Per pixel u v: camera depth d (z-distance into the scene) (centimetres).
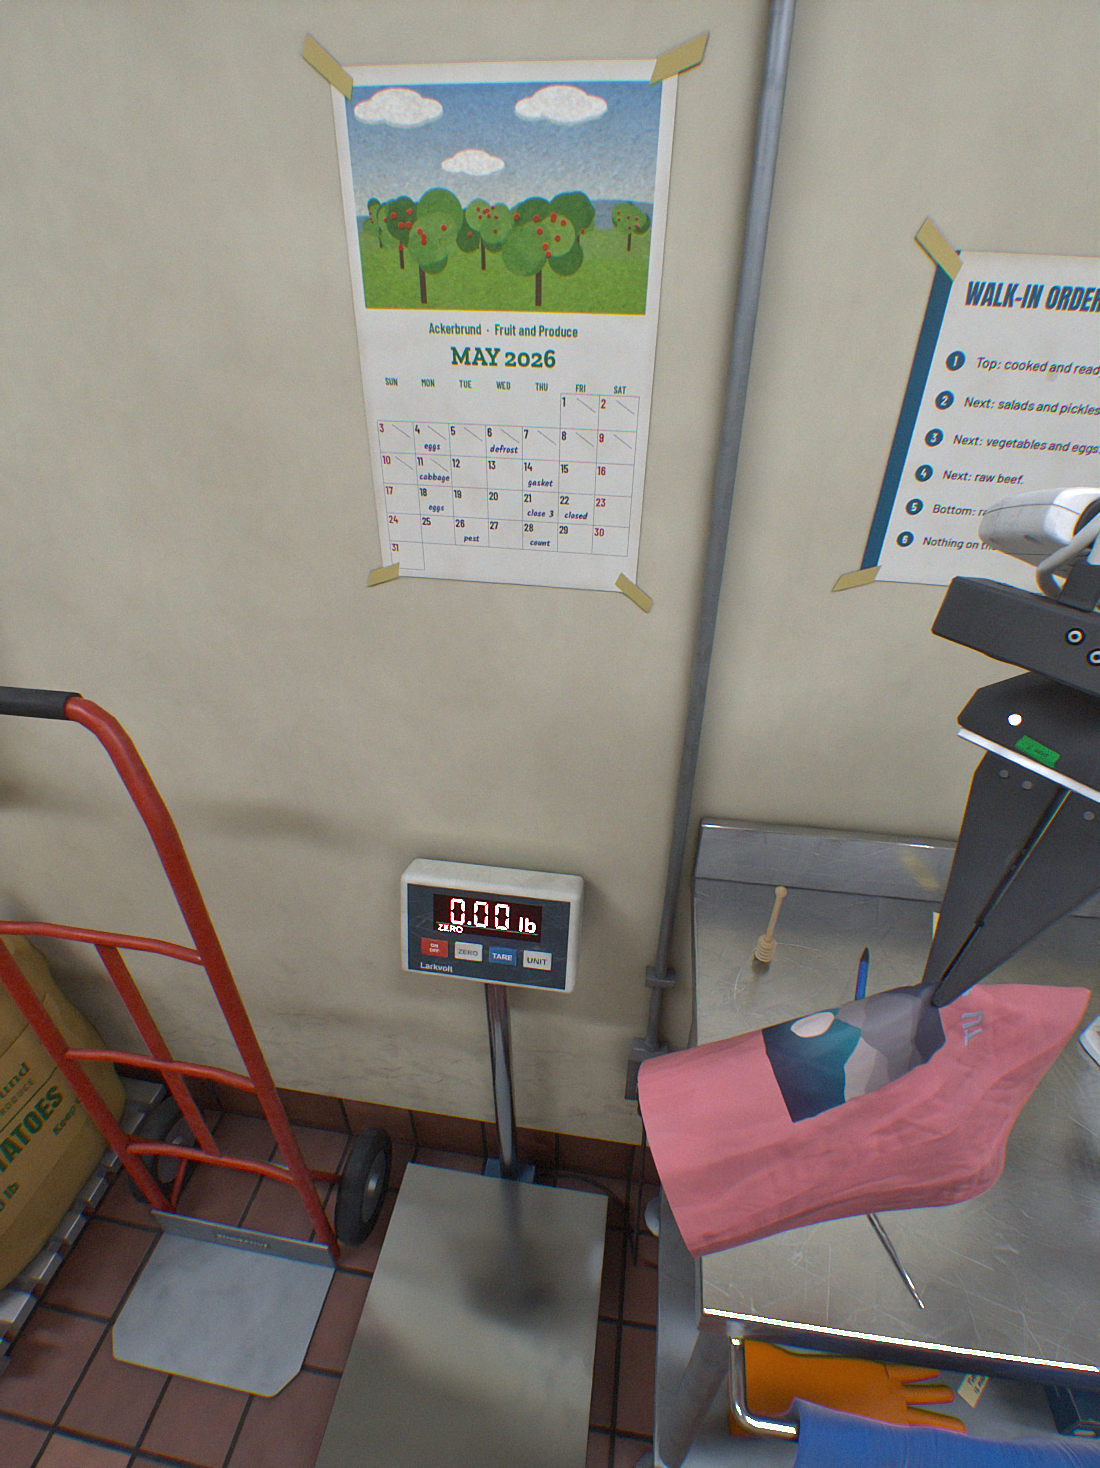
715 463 66.1
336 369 66.7
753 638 75.0
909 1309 52.1
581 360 63.0
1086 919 85.3
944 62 48.7
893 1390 95.8
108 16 54.2
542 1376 108.0
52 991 121.8
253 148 57.9
